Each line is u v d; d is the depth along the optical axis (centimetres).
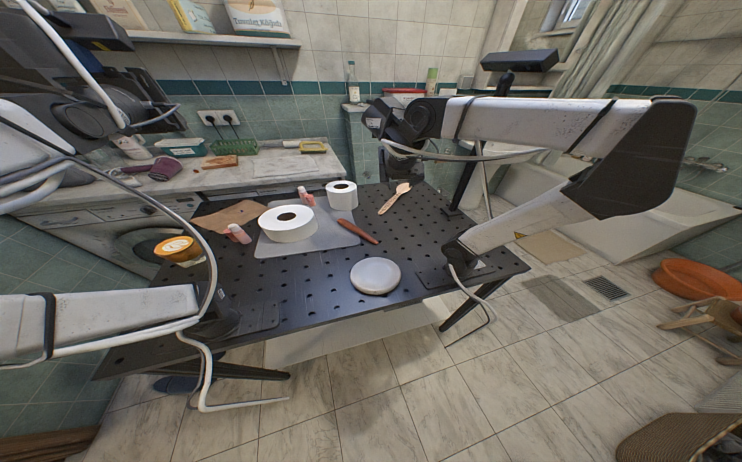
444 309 106.6
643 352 110.8
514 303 132.8
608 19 121.7
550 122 21.3
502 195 242.8
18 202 15.8
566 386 98.0
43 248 84.2
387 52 114.7
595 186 20.9
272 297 45.2
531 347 111.7
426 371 101.8
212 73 101.6
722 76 134.3
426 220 69.6
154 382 96.0
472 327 119.8
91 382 86.2
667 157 16.9
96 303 19.1
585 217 24.3
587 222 168.7
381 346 110.5
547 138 22.3
